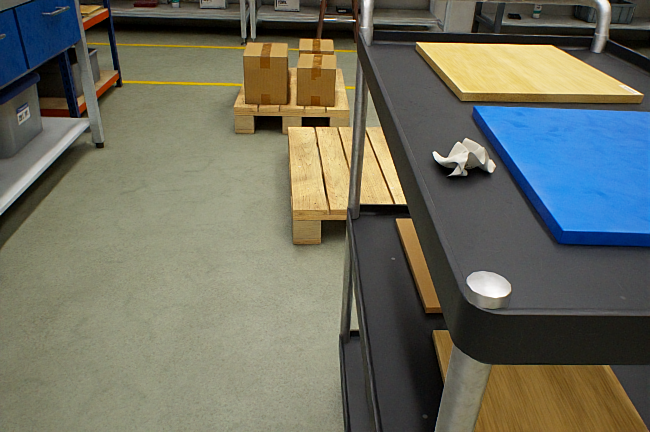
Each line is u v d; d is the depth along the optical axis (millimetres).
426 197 403
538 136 549
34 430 1223
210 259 1829
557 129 568
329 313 1608
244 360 1432
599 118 604
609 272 365
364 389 1166
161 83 3541
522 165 484
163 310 1594
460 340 313
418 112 637
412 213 443
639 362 312
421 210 409
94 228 1973
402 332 817
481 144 556
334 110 2780
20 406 1279
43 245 1866
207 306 1617
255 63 2694
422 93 702
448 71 756
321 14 4363
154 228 1987
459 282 312
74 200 2148
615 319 294
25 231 1939
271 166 2489
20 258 1795
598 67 855
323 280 1749
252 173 2418
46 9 2004
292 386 1361
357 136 1016
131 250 1859
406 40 949
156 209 2109
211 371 1394
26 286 1669
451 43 915
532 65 803
